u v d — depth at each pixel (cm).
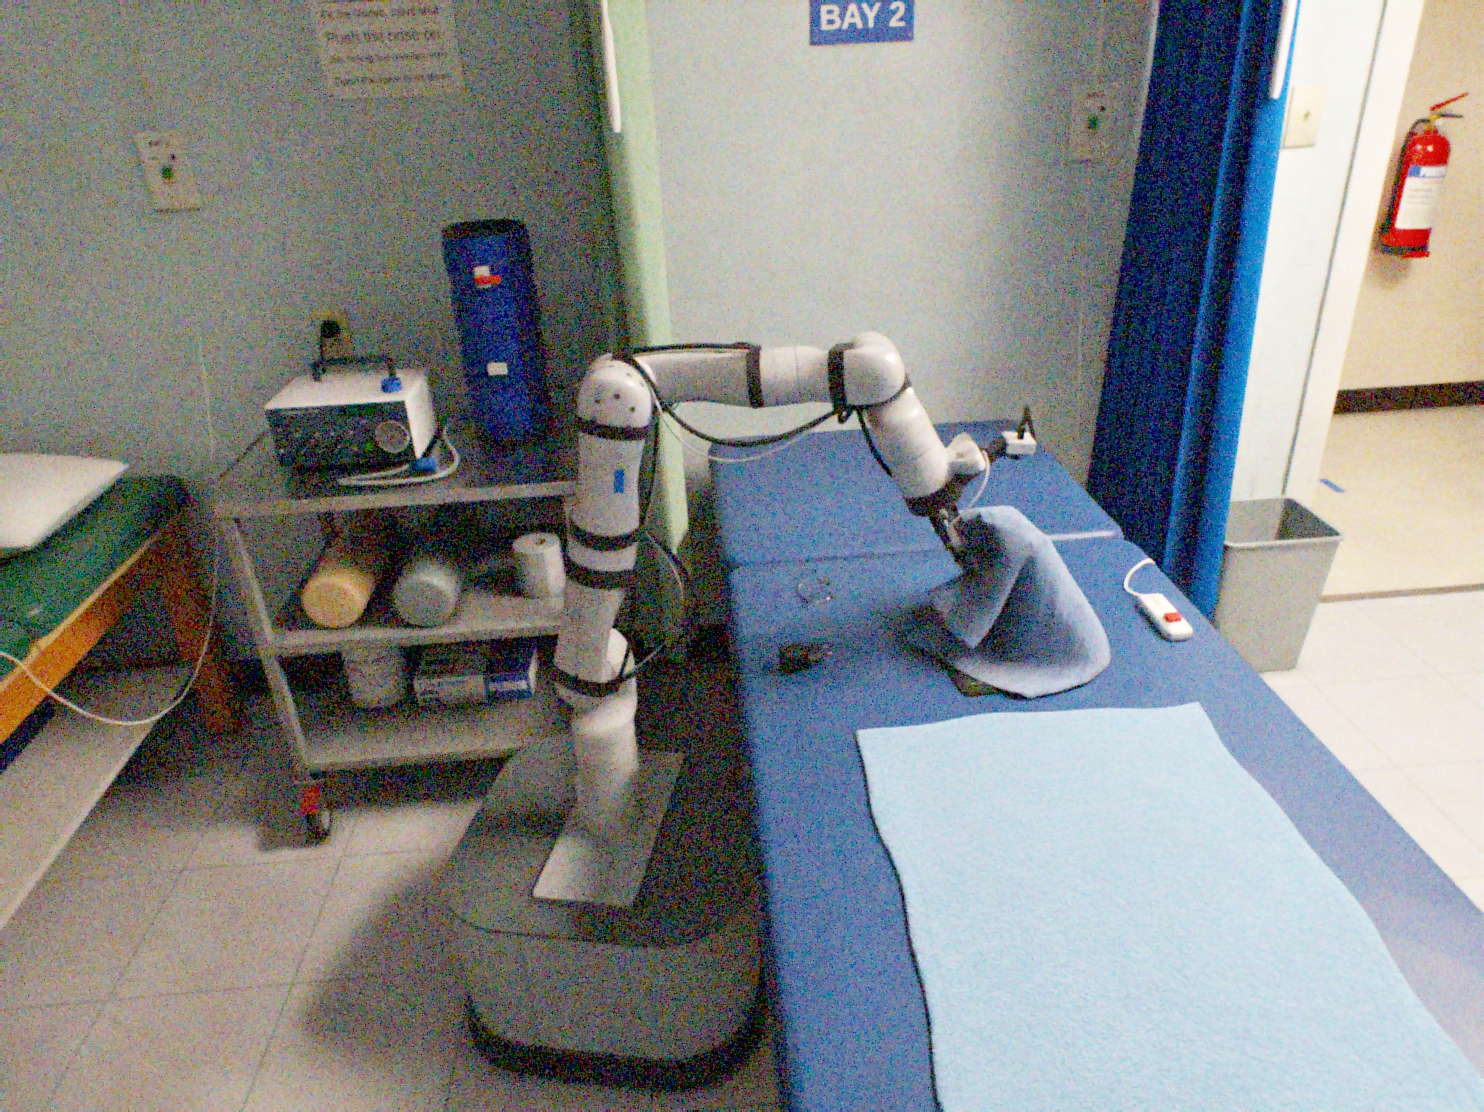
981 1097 82.9
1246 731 124.4
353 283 212.6
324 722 212.6
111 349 214.8
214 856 202.9
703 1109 150.3
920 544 175.0
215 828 210.3
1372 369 391.2
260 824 210.8
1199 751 120.8
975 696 133.6
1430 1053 84.6
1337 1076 83.3
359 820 210.6
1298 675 242.3
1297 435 243.1
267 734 238.9
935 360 229.4
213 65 193.0
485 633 190.6
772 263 217.2
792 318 222.8
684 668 256.5
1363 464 353.2
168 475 220.1
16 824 183.3
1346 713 228.4
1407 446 365.9
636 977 143.6
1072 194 215.5
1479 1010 88.5
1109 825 110.4
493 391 191.5
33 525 181.8
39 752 202.4
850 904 102.4
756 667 142.4
